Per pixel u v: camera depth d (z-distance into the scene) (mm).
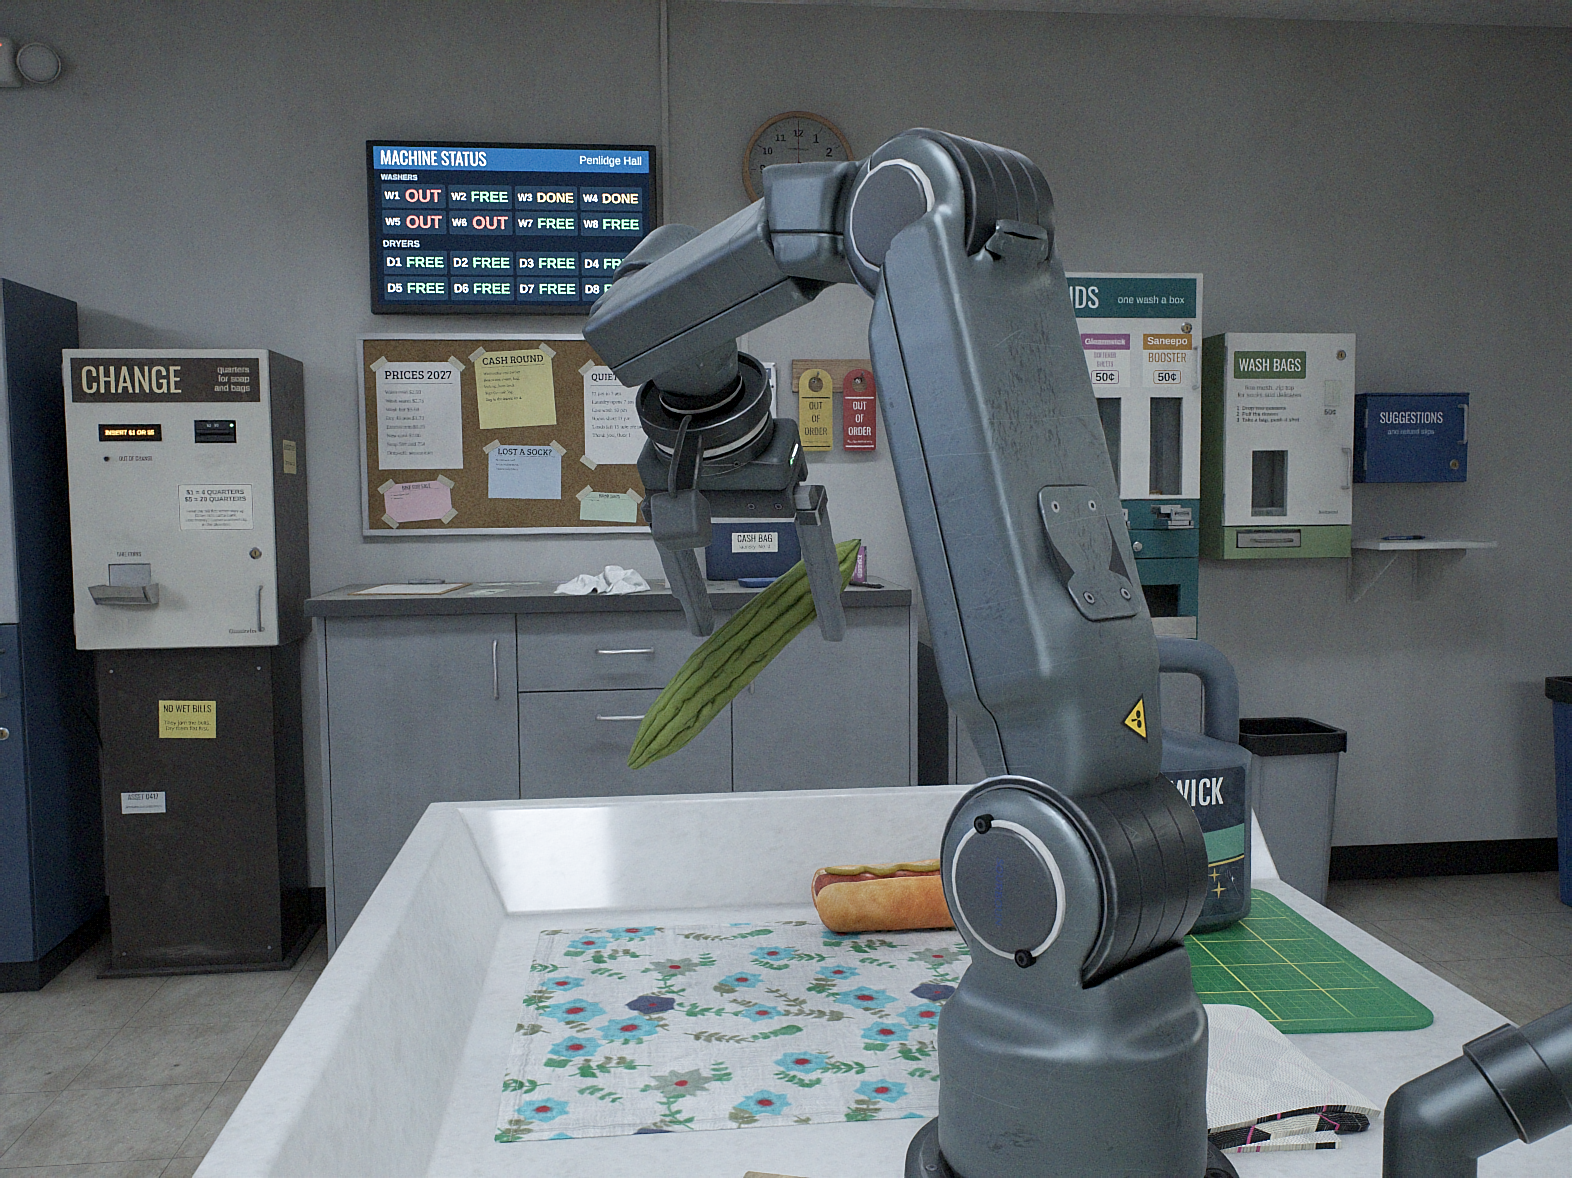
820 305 3641
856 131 3619
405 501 3539
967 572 438
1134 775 441
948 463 441
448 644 3105
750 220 526
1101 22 3670
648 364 589
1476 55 3794
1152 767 448
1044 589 426
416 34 3477
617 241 3509
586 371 3564
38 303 3181
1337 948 1004
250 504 3159
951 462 440
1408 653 3900
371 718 3098
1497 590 3917
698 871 1139
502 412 3550
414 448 3532
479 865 1109
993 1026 436
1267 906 1104
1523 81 3814
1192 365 3427
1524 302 3862
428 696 3108
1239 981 940
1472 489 3886
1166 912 431
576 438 3578
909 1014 892
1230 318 3770
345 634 3078
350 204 3489
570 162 3482
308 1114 600
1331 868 3918
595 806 1154
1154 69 3696
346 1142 621
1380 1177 680
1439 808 3946
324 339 3506
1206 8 3639
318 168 3474
